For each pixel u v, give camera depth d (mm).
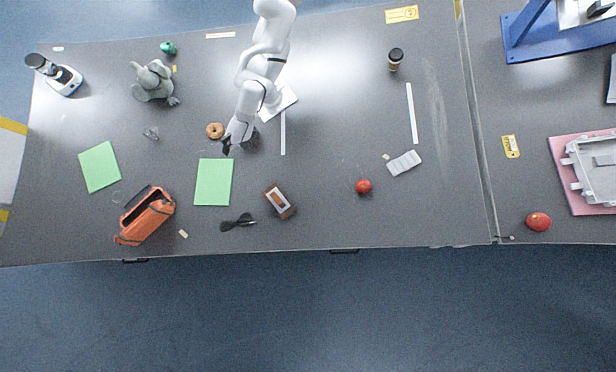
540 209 1352
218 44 1790
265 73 1331
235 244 1511
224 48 1778
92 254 1609
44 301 2510
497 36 1553
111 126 1769
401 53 1493
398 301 2133
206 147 1654
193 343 2271
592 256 2044
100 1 3121
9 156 1805
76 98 1844
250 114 1207
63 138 1794
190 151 1662
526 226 1344
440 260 2152
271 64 1314
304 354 2145
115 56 1874
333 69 1647
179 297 2361
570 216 1332
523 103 1462
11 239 1690
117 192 1670
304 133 1590
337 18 1712
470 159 1439
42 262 1638
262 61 1344
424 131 1500
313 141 1573
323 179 1520
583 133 1387
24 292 2549
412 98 1546
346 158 1527
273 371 2151
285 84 1618
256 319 2243
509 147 1426
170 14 2981
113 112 1788
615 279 2009
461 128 1477
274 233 1495
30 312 2505
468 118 1483
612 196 1309
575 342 1964
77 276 2519
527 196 1370
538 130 1426
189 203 1596
